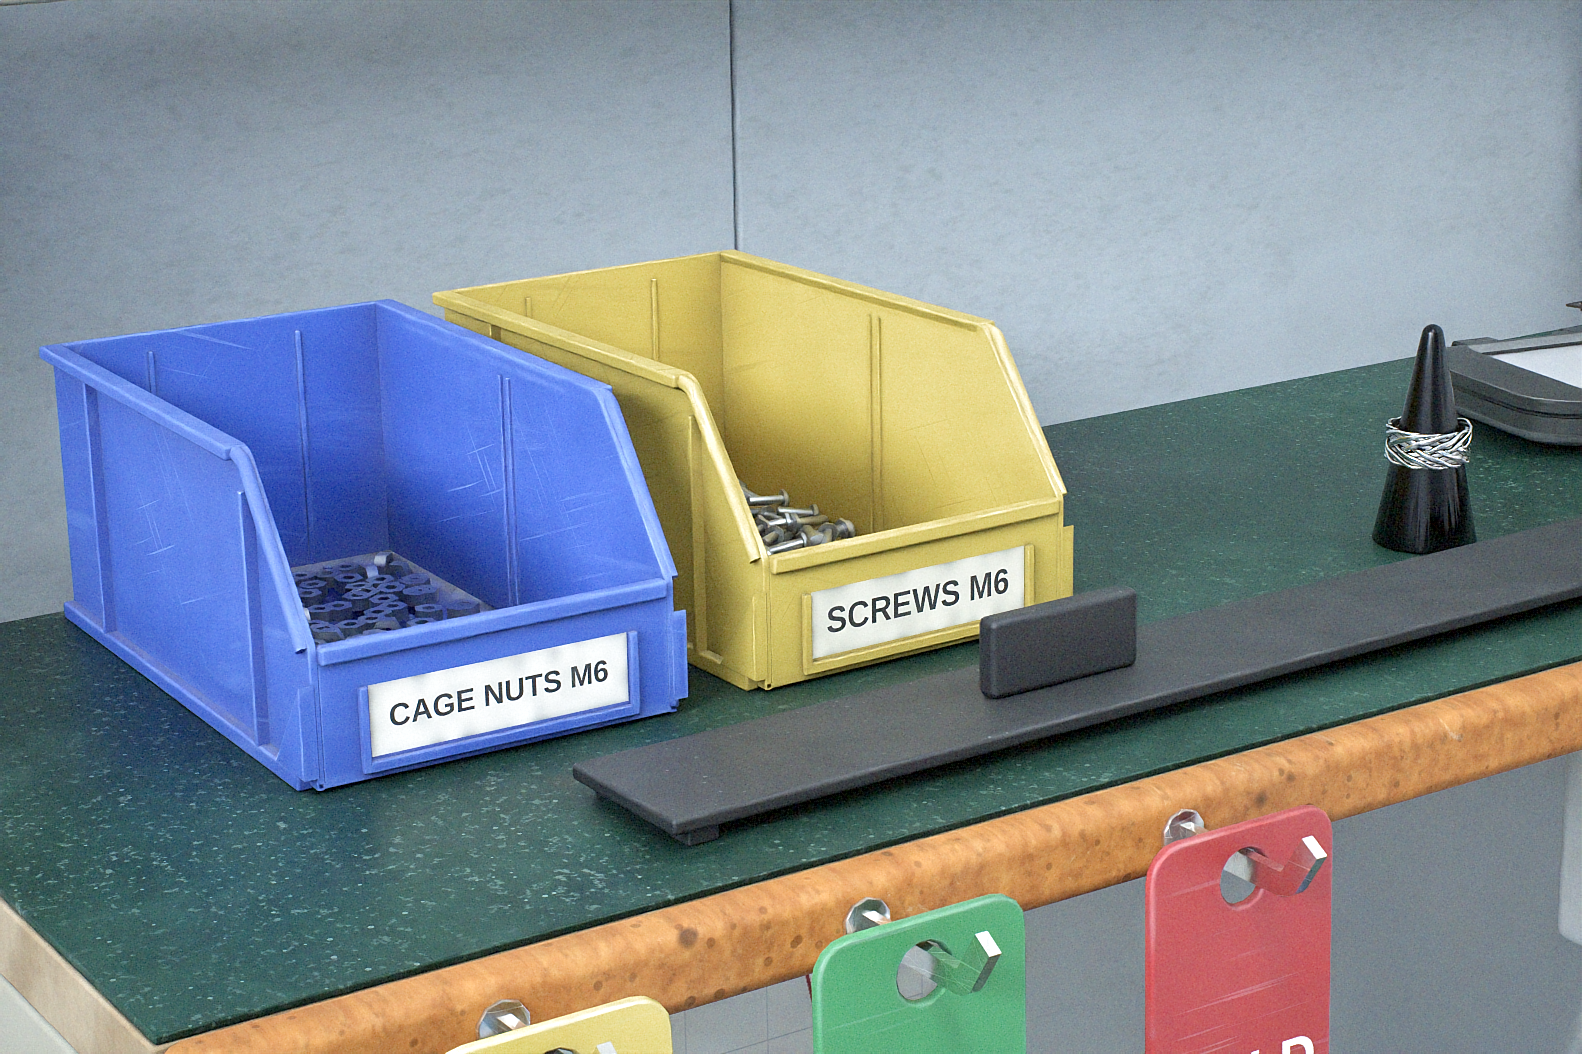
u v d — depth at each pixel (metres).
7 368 0.868
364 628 0.770
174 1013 0.573
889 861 0.638
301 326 0.824
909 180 1.026
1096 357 1.088
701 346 0.898
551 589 0.769
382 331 0.833
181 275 0.890
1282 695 0.732
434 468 0.819
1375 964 1.171
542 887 0.627
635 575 0.729
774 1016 1.013
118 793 0.684
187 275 0.891
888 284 1.031
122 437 0.754
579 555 0.753
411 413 0.826
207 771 0.696
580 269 0.964
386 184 0.920
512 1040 0.564
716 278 0.895
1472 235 1.178
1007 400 0.790
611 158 0.961
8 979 0.634
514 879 0.632
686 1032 0.994
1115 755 0.695
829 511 0.869
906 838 0.652
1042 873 0.656
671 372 0.747
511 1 0.929
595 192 0.960
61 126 0.861
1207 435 0.971
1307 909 0.672
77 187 0.867
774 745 0.683
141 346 0.801
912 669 0.756
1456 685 0.737
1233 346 1.123
